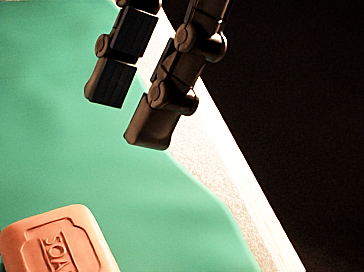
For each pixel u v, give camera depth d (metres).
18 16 0.709
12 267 0.395
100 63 0.383
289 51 2.420
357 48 2.452
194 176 0.508
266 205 0.501
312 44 2.467
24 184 0.492
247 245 0.446
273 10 2.685
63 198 0.482
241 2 2.736
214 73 2.284
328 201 1.777
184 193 0.487
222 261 0.431
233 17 2.625
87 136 0.542
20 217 0.465
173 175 0.504
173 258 0.437
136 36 0.383
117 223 0.463
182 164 0.519
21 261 0.396
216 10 0.328
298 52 2.416
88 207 0.475
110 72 0.385
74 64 0.632
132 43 0.384
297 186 1.823
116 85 0.390
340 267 1.590
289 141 1.986
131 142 0.347
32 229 0.414
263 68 2.319
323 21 2.619
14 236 0.410
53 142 0.534
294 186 1.823
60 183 0.494
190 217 0.466
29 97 0.584
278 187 1.818
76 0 0.737
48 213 0.426
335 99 2.174
